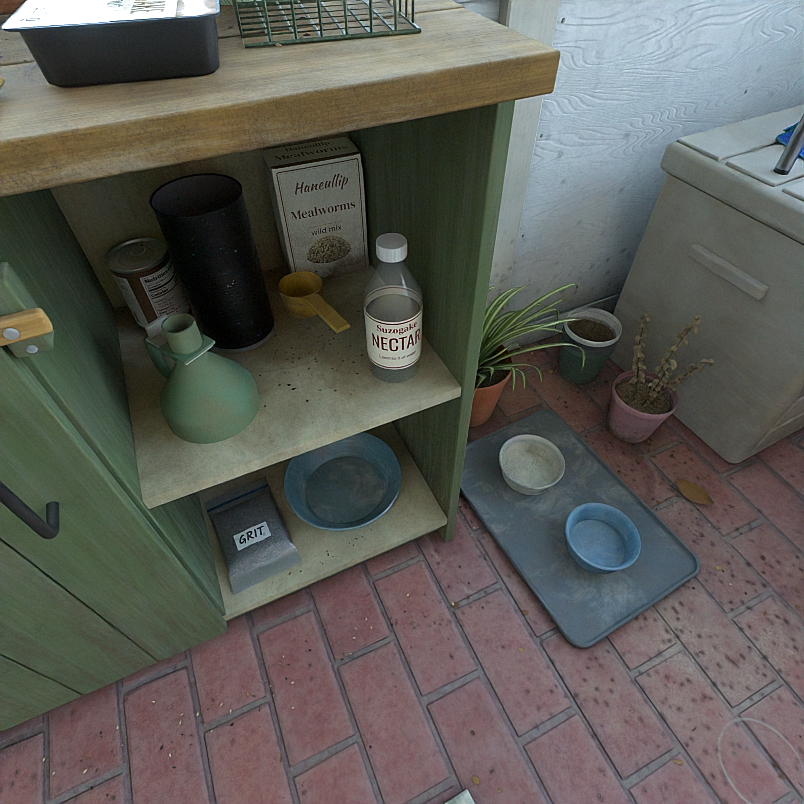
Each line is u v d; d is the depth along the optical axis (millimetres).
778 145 926
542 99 846
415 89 339
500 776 737
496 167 444
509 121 419
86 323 575
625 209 1151
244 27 410
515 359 1302
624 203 1136
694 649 846
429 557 955
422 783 732
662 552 953
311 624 877
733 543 970
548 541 969
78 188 638
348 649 851
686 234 984
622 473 1073
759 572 932
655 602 886
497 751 756
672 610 888
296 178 674
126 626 659
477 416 1119
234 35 397
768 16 955
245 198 734
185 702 800
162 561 596
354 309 758
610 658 838
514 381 1008
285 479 908
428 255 616
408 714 789
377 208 725
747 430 1015
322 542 877
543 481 1050
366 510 910
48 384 405
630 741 763
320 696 805
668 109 1006
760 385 957
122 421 582
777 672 824
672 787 727
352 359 688
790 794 722
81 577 553
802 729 772
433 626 874
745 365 970
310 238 741
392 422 1045
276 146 703
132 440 596
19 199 490
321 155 680
